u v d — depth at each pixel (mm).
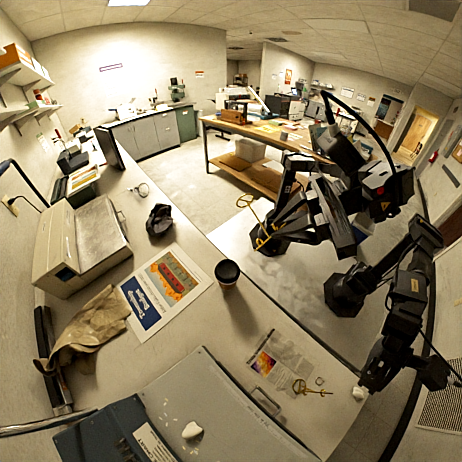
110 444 101
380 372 158
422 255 209
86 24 1017
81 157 1129
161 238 578
